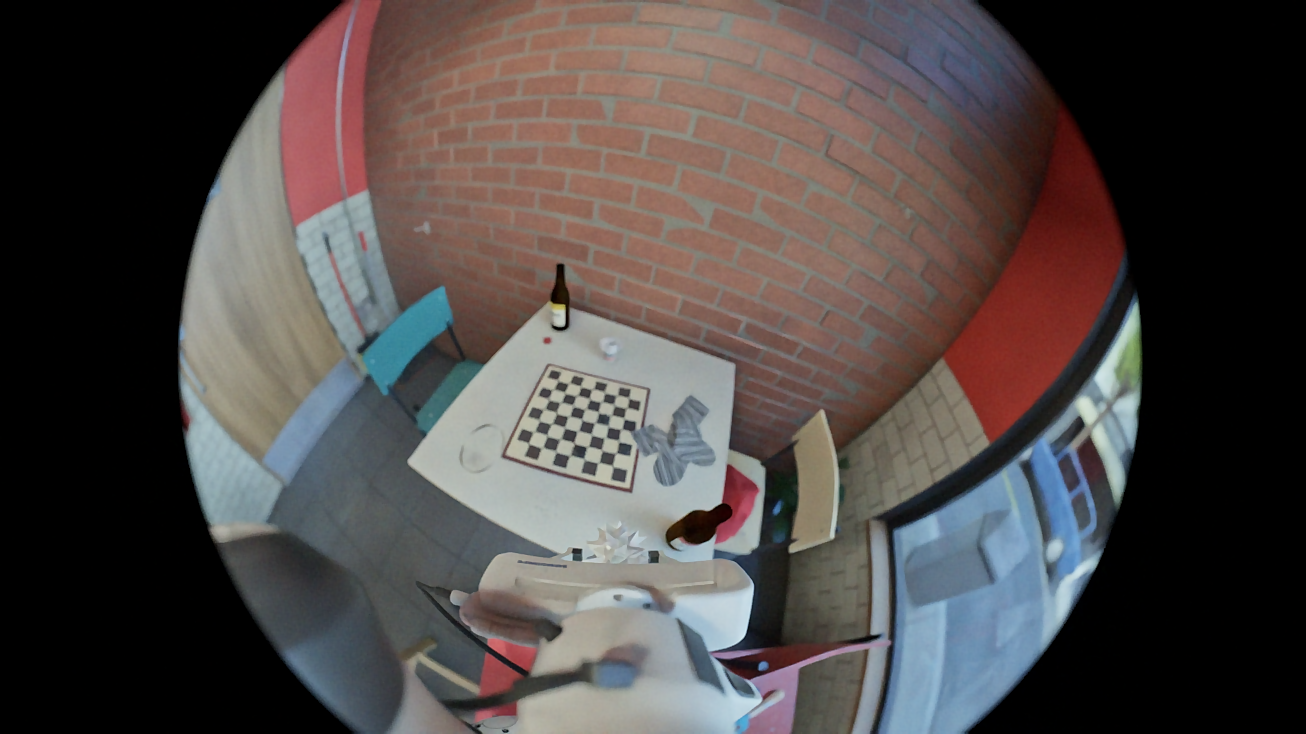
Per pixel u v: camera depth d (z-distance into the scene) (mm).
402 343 660
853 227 555
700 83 430
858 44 230
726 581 156
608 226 745
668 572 175
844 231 573
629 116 517
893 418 845
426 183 724
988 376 440
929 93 228
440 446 484
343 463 785
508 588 122
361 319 1045
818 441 725
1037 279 251
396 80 370
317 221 526
